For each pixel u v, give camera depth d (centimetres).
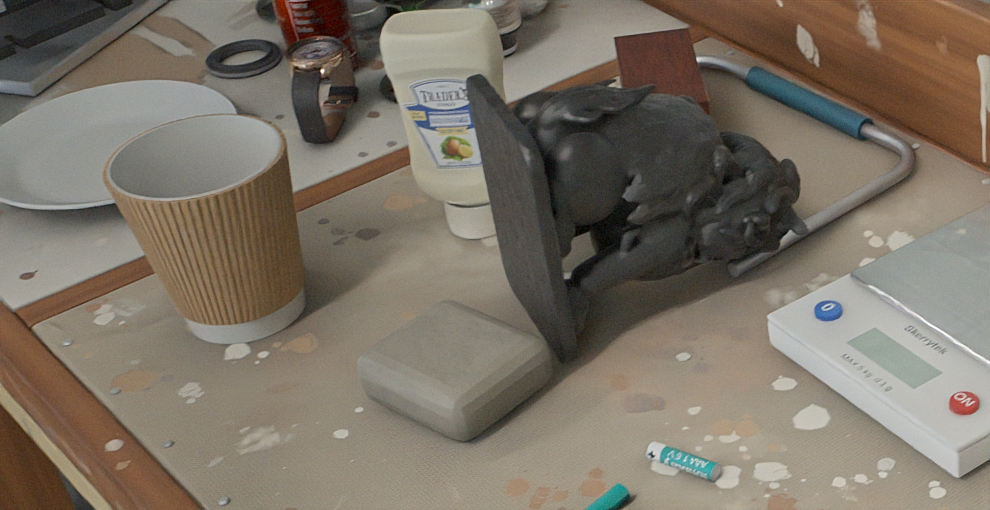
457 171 107.4
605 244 100.5
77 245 111.4
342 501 90.9
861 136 119.3
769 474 91.8
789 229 105.1
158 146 100.9
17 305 106.1
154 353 101.8
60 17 133.5
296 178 117.5
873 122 121.7
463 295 105.8
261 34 135.1
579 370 99.5
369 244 110.7
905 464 92.2
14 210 114.9
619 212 98.5
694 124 98.0
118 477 93.1
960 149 117.8
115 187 95.3
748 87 126.3
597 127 95.4
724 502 90.1
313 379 99.4
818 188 114.8
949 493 90.3
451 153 106.6
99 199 114.8
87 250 110.9
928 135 119.7
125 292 107.0
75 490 187.6
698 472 91.2
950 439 89.7
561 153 92.9
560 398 97.5
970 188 114.4
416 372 93.9
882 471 91.8
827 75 125.2
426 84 103.5
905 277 100.8
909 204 113.0
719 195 100.1
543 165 90.6
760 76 124.3
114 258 110.1
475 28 102.0
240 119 101.5
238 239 97.1
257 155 102.5
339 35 126.6
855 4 118.8
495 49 103.4
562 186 93.3
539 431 95.2
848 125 119.2
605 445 94.1
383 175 117.8
